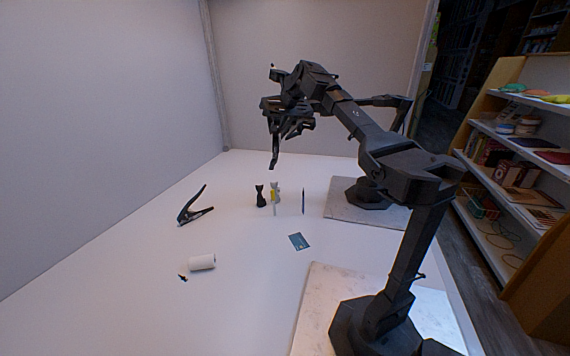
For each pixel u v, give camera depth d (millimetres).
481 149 1893
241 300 604
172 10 1099
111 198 914
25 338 546
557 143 1450
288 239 803
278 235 824
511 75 1884
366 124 357
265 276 668
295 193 1083
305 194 1069
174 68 1151
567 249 1023
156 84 1058
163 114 1117
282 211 957
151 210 1019
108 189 898
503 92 1784
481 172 1810
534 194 1478
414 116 3579
